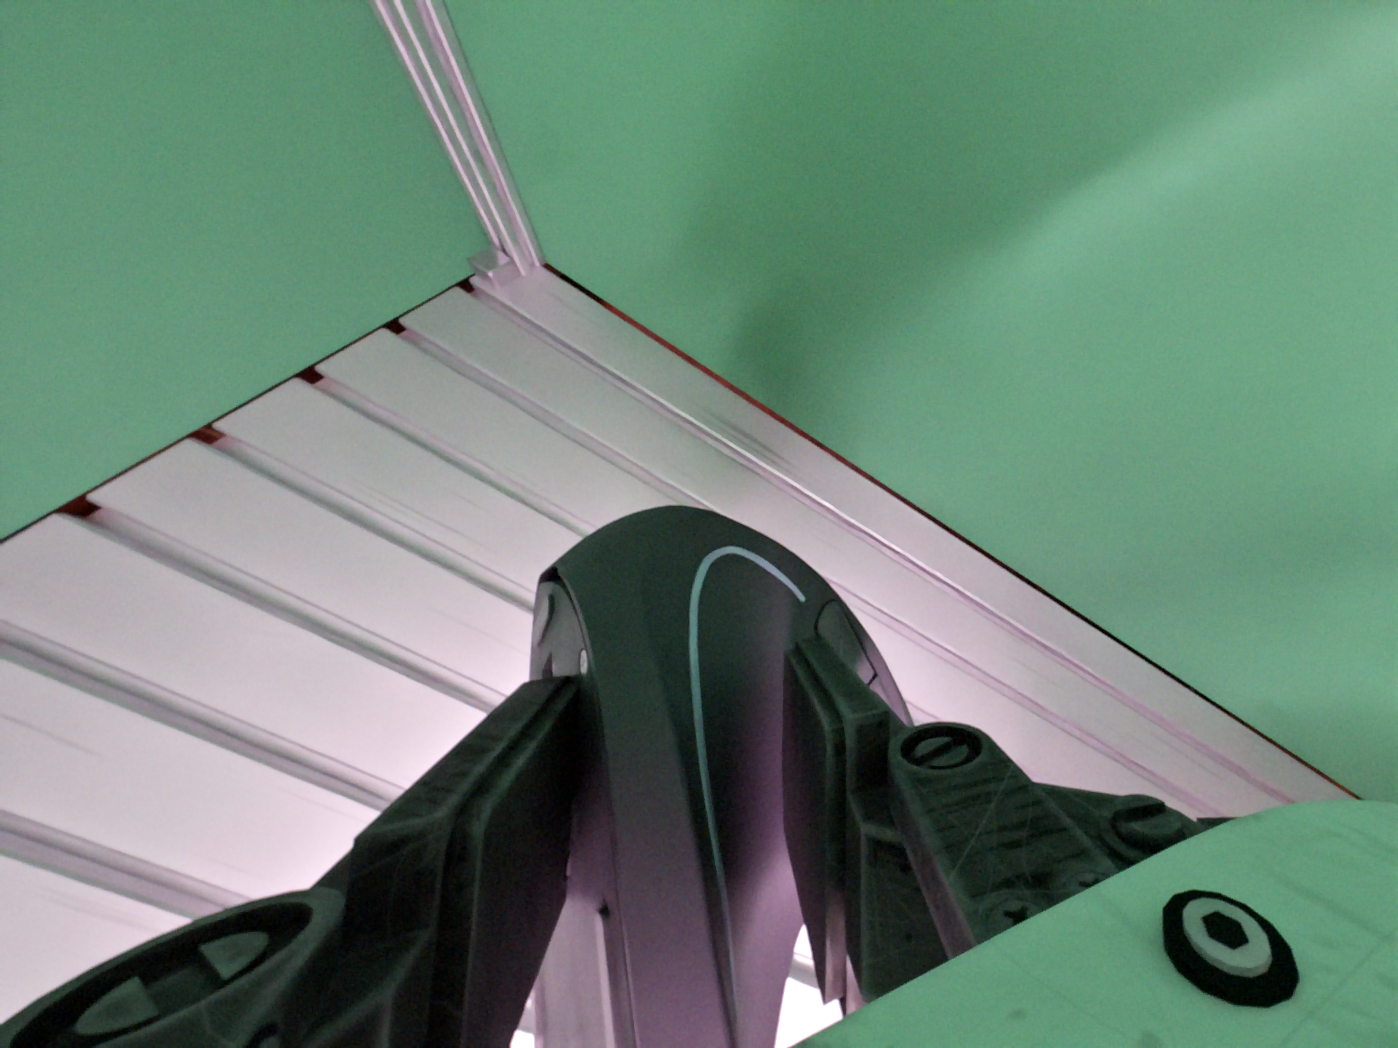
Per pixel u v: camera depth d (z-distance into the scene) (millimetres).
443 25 223
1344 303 164
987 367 257
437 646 259
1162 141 149
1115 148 156
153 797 204
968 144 173
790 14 164
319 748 229
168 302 212
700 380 380
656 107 215
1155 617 403
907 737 54
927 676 372
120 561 223
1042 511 346
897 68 164
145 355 216
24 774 193
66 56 158
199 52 180
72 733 201
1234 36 126
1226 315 183
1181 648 429
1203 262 172
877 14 154
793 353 321
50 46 155
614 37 198
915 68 162
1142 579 363
